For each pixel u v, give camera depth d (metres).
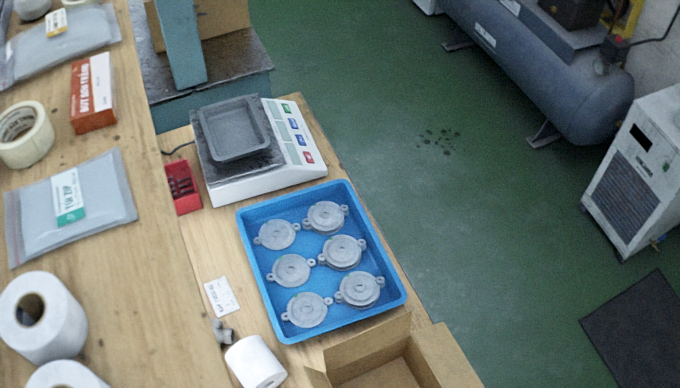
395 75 3.040
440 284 2.188
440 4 3.081
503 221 2.392
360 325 1.197
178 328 0.545
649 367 1.871
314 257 1.311
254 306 1.226
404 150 2.667
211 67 1.879
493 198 2.477
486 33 2.706
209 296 1.235
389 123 2.788
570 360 1.938
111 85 0.766
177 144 1.554
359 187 2.516
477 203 2.458
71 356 0.506
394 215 2.415
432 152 2.661
